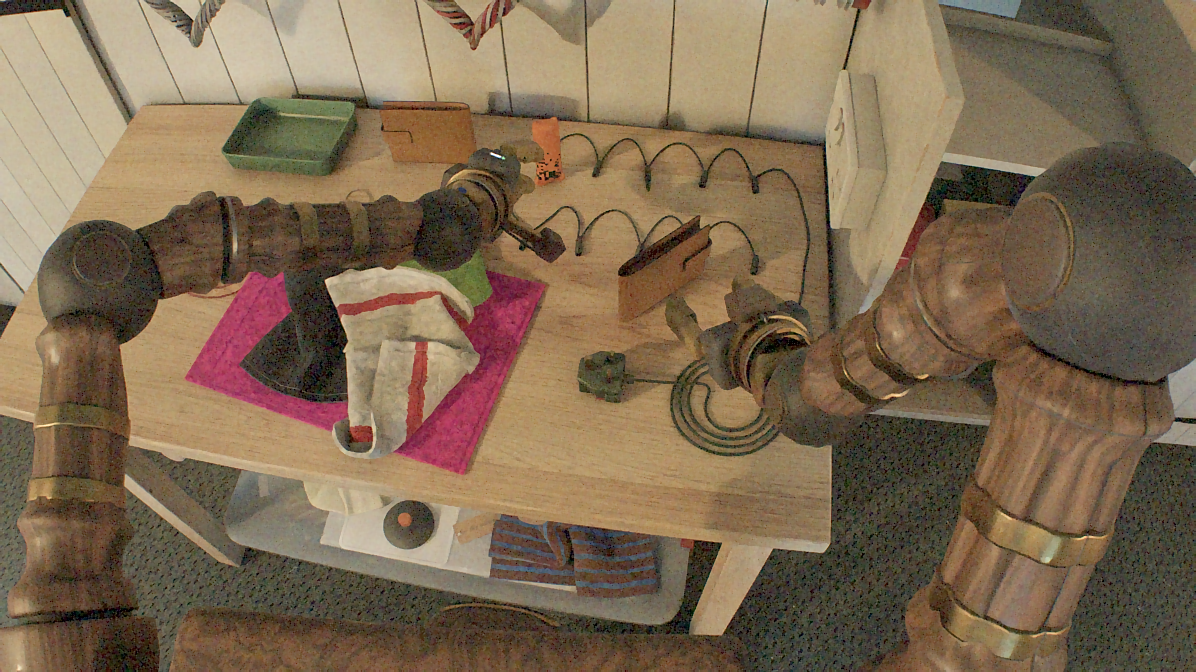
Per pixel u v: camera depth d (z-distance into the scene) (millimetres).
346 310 873
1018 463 279
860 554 1473
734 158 1021
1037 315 261
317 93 1101
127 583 443
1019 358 278
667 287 877
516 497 771
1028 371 271
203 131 1092
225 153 1011
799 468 779
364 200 997
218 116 1109
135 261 501
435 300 879
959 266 332
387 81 1066
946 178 1397
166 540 1512
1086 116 1090
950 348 360
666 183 998
